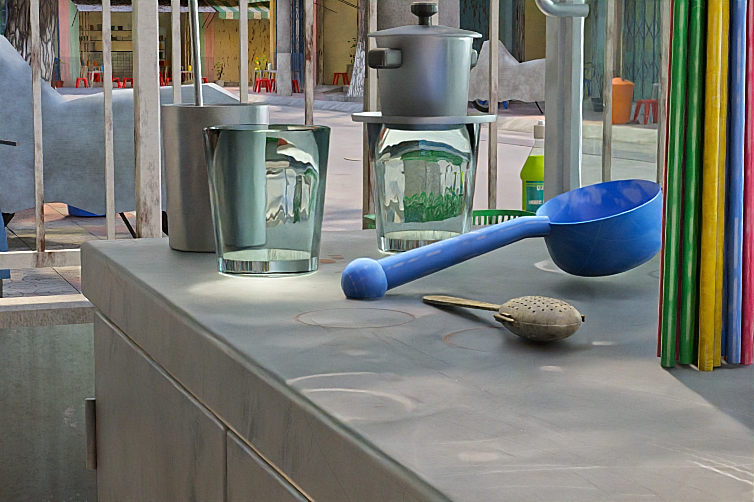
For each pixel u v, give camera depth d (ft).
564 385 1.974
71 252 9.752
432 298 2.623
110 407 3.340
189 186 3.284
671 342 2.079
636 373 2.048
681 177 2.056
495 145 10.664
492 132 10.645
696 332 2.096
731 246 2.064
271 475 2.128
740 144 2.046
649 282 2.871
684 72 2.040
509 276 2.949
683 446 1.666
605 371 2.061
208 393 2.377
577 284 2.846
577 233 2.774
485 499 1.467
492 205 10.709
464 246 2.752
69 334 9.656
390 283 2.706
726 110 2.043
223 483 2.397
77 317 9.658
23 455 9.648
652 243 2.801
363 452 1.693
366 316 2.496
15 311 9.524
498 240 2.774
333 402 1.877
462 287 2.809
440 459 1.612
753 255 2.087
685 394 1.921
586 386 1.968
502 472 1.562
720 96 2.036
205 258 3.211
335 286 2.821
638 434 1.718
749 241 2.081
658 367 2.088
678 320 2.100
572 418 1.794
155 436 2.884
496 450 1.649
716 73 2.017
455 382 1.992
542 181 10.128
